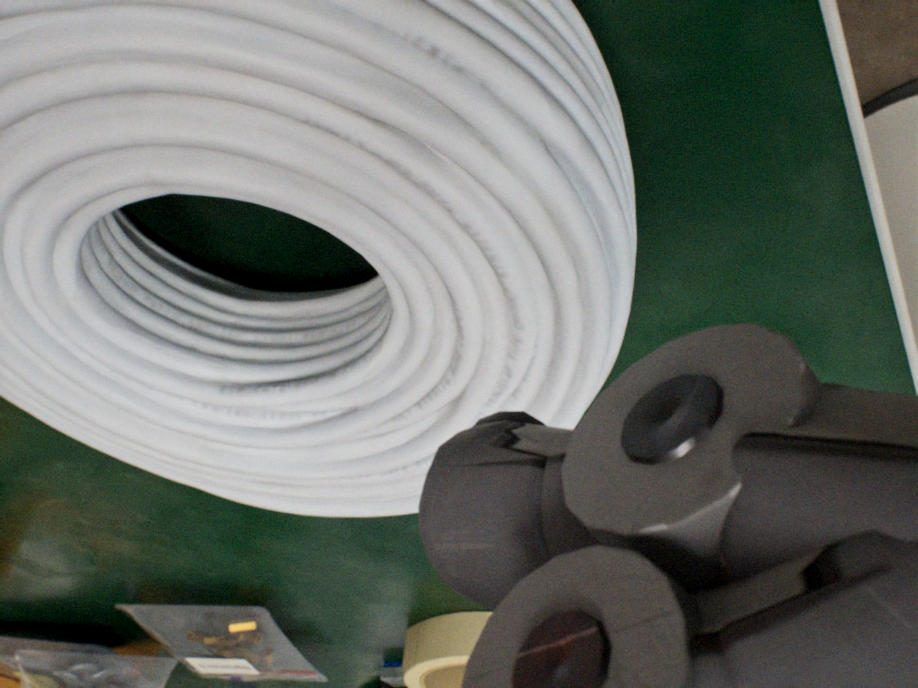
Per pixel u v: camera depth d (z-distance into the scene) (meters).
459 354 0.180
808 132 0.195
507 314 0.169
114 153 0.146
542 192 0.143
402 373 0.192
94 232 0.184
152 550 0.413
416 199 0.147
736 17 0.174
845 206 0.211
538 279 0.161
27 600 0.482
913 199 0.974
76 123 0.141
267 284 0.252
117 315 0.194
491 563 0.067
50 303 0.179
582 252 0.152
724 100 0.190
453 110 0.133
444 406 0.201
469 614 0.440
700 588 0.051
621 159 0.160
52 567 0.440
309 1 0.122
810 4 0.171
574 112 0.143
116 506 0.377
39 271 0.170
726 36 0.178
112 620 0.497
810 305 0.240
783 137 0.196
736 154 0.201
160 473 0.236
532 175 0.140
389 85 0.131
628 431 0.057
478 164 0.138
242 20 0.125
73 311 0.185
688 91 0.189
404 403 0.196
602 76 0.160
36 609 0.493
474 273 0.160
